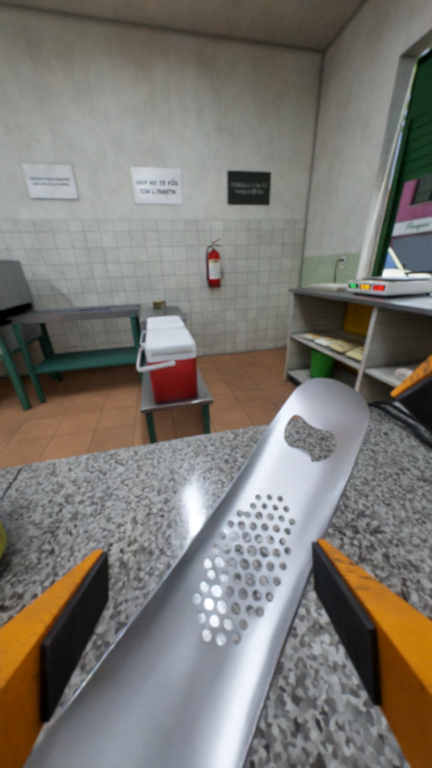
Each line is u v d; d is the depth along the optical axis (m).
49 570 0.187
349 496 0.237
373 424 0.340
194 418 2.026
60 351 2.985
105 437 1.835
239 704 0.066
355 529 0.207
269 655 0.074
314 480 0.110
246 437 0.323
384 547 0.194
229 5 1.973
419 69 1.820
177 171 2.549
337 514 0.220
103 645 0.148
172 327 1.779
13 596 0.173
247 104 2.468
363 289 1.603
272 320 3.438
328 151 2.544
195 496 0.242
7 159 2.247
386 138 1.972
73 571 0.077
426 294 1.544
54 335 2.901
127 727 0.059
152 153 2.454
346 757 0.113
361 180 2.207
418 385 0.073
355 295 1.636
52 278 2.674
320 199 2.742
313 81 2.512
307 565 0.090
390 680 0.052
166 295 3.000
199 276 2.998
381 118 1.964
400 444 0.301
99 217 2.562
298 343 2.458
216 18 2.072
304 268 3.180
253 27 2.162
